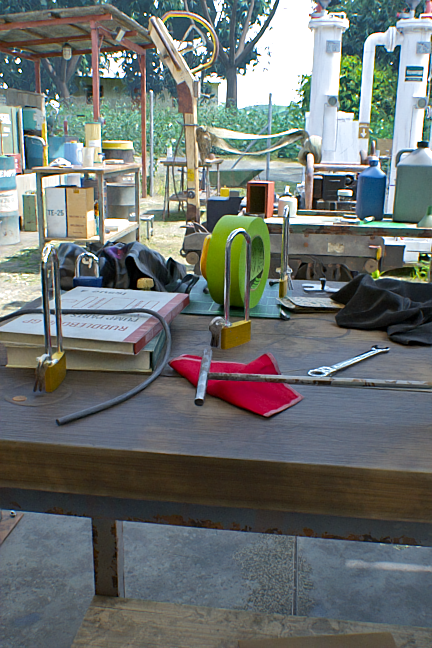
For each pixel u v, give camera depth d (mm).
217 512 549
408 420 577
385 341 802
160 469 514
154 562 1723
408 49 5148
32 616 1514
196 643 1156
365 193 2523
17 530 1848
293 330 842
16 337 687
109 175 5343
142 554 1756
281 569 1705
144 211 9831
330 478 497
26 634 1458
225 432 547
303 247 3937
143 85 11364
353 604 1577
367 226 2218
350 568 1712
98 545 1246
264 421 570
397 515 499
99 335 677
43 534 1833
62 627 1483
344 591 1623
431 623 1515
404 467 493
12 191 6600
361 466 494
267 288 1060
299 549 1790
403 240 5503
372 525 534
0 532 1823
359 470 493
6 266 5573
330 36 5176
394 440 537
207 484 512
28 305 939
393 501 496
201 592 1612
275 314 905
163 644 1152
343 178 3858
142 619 1212
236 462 504
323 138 5400
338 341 798
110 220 6094
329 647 955
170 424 560
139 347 670
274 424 564
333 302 954
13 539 1806
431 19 5168
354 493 498
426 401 620
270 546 1802
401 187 2475
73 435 536
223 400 614
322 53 5223
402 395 633
